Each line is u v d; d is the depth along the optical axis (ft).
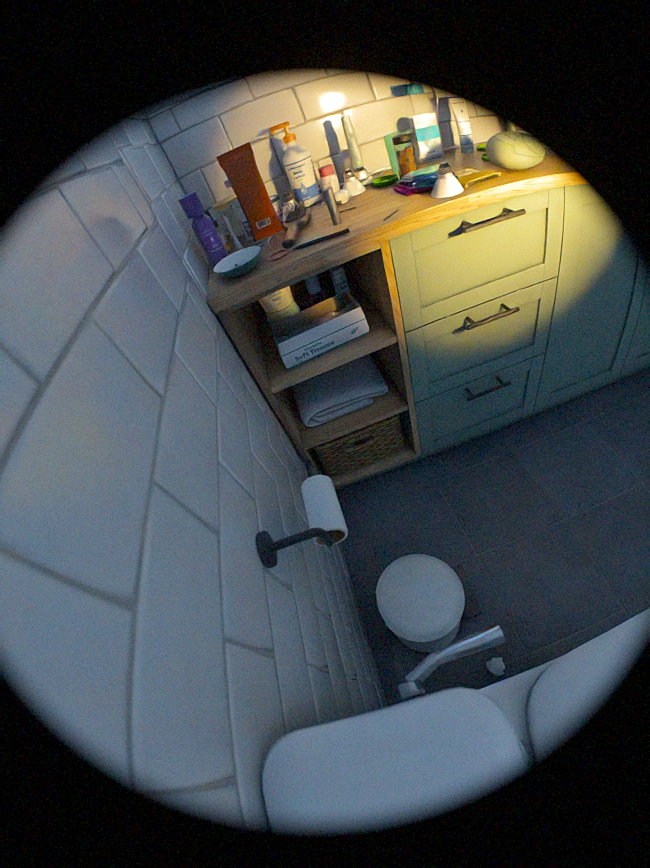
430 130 2.394
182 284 1.695
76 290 0.783
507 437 3.927
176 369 1.237
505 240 2.181
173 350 1.290
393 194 2.246
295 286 3.475
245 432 1.807
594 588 2.693
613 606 2.542
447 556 3.345
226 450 1.426
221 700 0.736
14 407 0.508
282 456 2.506
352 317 2.600
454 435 3.641
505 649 2.682
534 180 1.805
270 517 1.660
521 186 1.831
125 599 0.604
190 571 0.846
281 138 2.529
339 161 2.744
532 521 3.255
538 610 2.769
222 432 1.463
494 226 2.096
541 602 2.798
